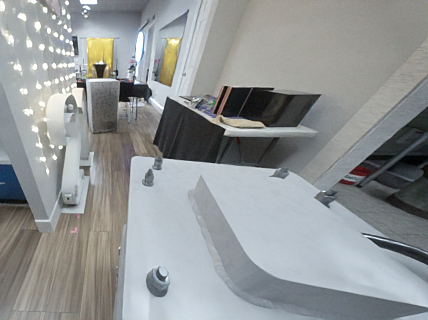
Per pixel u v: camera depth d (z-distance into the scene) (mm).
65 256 991
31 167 805
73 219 1225
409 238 1098
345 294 143
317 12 978
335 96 894
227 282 192
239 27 1562
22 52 704
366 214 1272
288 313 170
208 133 1090
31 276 897
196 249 228
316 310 168
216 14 1522
